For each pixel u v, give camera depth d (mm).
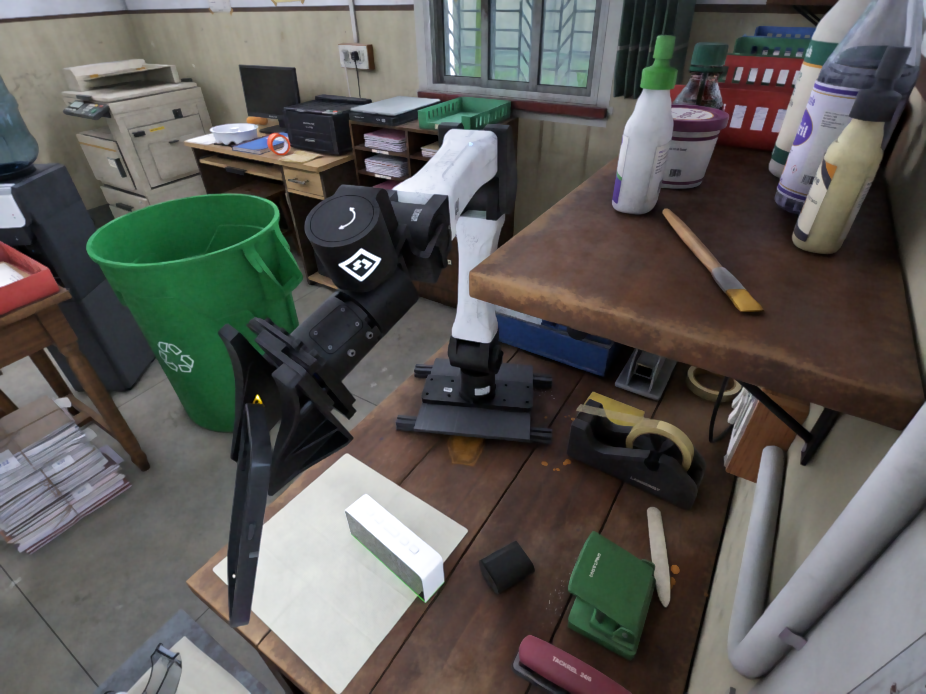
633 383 921
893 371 242
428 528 701
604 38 1936
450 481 768
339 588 633
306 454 401
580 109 2103
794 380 254
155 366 2313
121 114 2917
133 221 1802
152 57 3550
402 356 2334
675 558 657
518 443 828
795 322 279
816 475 364
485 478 771
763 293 305
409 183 487
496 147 593
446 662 562
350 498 744
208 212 1958
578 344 931
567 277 327
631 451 730
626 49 1819
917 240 327
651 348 290
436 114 2229
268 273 1631
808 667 247
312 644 579
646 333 287
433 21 2311
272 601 621
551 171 2356
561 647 572
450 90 2414
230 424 1920
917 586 180
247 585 366
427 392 882
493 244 695
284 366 339
